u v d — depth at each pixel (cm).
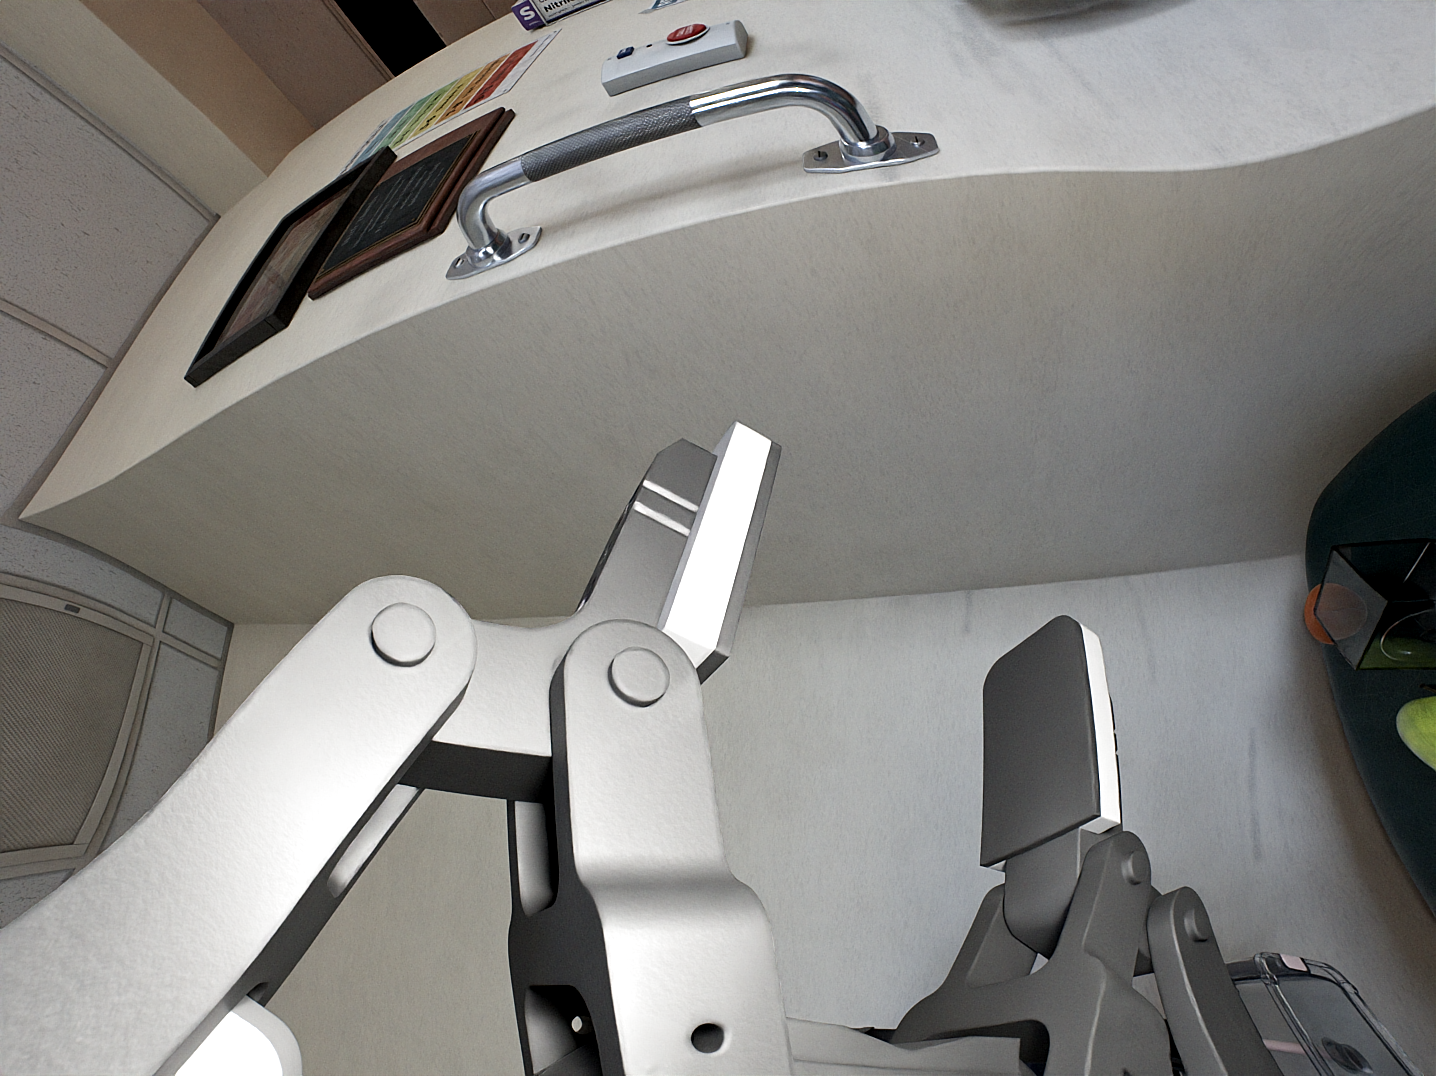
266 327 65.6
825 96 35.6
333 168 100.4
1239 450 57.2
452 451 73.0
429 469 77.0
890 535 83.4
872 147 38.4
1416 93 27.2
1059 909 7.2
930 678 94.0
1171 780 73.4
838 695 98.0
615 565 7.0
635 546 7.3
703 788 5.3
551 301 51.3
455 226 57.7
